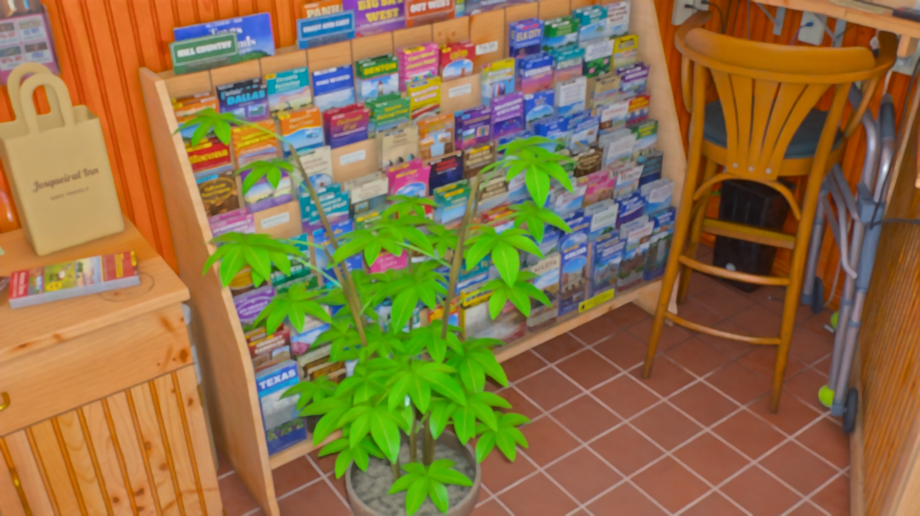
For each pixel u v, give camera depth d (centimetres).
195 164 185.4
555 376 260.3
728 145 217.4
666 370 262.5
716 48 203.4
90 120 164.7
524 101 234.0
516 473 226.0
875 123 211.9
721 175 225.4
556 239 237.3
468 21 221.8
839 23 257.9
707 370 262.4
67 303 155.7
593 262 250.7
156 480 176.4
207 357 212.0
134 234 177.4
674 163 258.6
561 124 236.9
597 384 257.0
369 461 198.2
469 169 226.2
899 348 203.0
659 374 260.9
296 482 223.6
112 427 164.9
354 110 206.4
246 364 187.2
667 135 257.4
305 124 199.0
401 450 201.1
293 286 160.8
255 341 190.5
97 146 167.6
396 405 134.6
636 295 264.6
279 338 194.4
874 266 264.1
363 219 206.5
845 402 242.5
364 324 172.1
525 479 224.3
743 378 259.1
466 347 185.0
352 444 138.7
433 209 221.6
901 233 230.3
